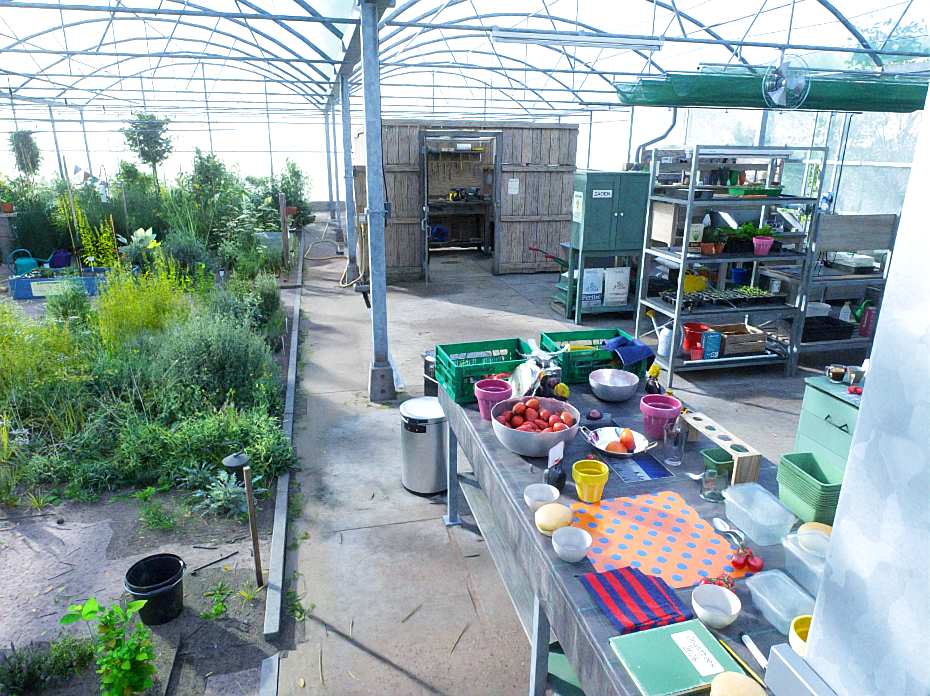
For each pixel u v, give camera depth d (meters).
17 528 2.945
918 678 0.386
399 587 2.585
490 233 11.203
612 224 6.184
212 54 13.943
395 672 2.163
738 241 4.834
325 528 2.980
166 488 3.229
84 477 3.263
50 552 2.775
